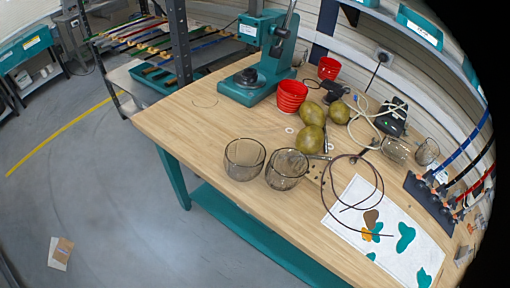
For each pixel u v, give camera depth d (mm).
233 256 1280
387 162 569
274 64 683
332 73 703
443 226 414
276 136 629
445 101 487
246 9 898
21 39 1491
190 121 668
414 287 337
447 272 313
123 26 1179
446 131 559
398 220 465
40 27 1606
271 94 727
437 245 390
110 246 1323
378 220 474
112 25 2755
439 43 225
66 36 2363
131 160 1672
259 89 674
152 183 1565
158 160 1664
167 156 845
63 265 1228
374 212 488
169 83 1306
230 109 690
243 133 638
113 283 1184
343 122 614
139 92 1322
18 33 1714
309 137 542
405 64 557
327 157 528
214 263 1261
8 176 1634
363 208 498
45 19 1872
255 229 1173
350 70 803
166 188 1541
